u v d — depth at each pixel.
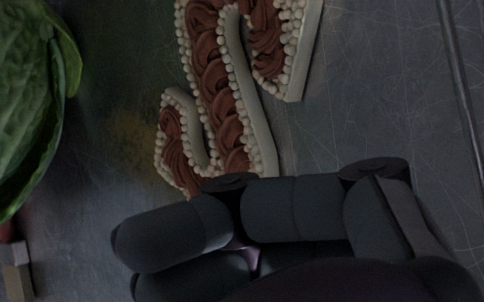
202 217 0.196
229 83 0.452
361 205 0.172
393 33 0.369
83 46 0.603
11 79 0.538
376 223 0.159
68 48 0.618
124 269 0.614
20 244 0.753
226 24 0.449
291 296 0.121
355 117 0.397
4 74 0.533
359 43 0.387
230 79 0.448
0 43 0.530
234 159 0.453
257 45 0.420
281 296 0.121
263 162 0.443
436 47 0.352
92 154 0.622
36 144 0.651
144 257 0.190
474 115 0.320
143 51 0.539
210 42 0.451
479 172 0.318
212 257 0.206
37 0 0.576
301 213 0.192
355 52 0.390
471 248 0.356
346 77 0.397
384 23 0.372
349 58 0.393
